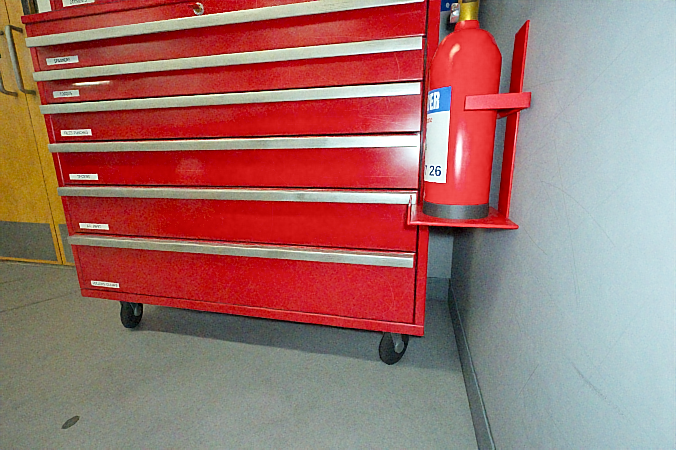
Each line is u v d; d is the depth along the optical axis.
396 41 0.636
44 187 1.681
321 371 0.899
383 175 0.726
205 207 0.854
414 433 0.698
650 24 0.220
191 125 0.810
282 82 0.732
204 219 0.863
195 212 0.865
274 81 0.736
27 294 1.425
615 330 0.244
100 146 0.858
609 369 0.249
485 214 0.536
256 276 0.865
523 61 0.478
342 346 1.014
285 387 0.840
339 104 0.714
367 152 0.723
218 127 0.794
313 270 0.820
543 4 0.415
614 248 0.249
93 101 0.877
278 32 0.710
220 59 0.728
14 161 1.690
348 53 0.661
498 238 0.589
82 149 0.874
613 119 0.257
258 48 0.728
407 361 0.937
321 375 0.883
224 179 0.822
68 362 0.952
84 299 1.369
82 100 0.870
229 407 0.776
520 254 0.465
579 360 0.294
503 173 0.558
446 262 1.283
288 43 0.710
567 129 0.335
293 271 0.835
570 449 0.303
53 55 0.859
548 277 0.367
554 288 0.351
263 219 0.821
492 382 0.591
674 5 0.199
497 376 0.559
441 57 0.494
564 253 0.331
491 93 0.487
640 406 0.215
